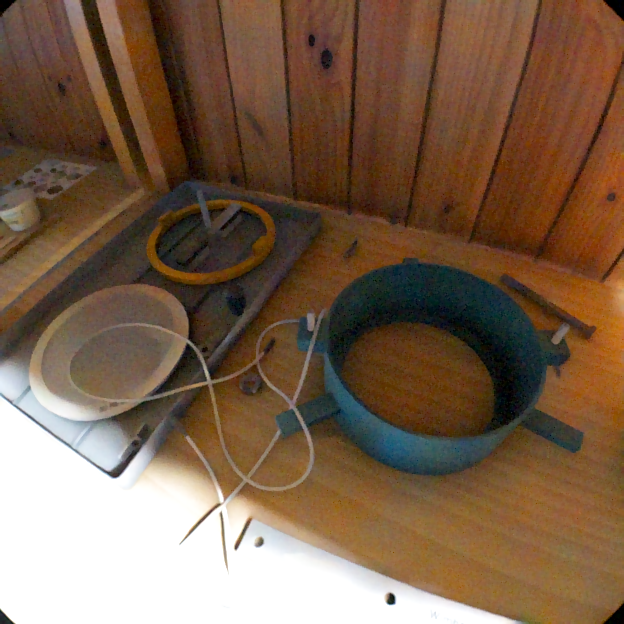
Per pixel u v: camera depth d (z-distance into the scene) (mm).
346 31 471
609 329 475
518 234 570
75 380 427
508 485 352
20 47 729
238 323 467
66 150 938
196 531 327
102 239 646
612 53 348
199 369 453
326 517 342
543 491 345
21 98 862
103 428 403
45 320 516
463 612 276
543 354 348
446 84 466
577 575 290
